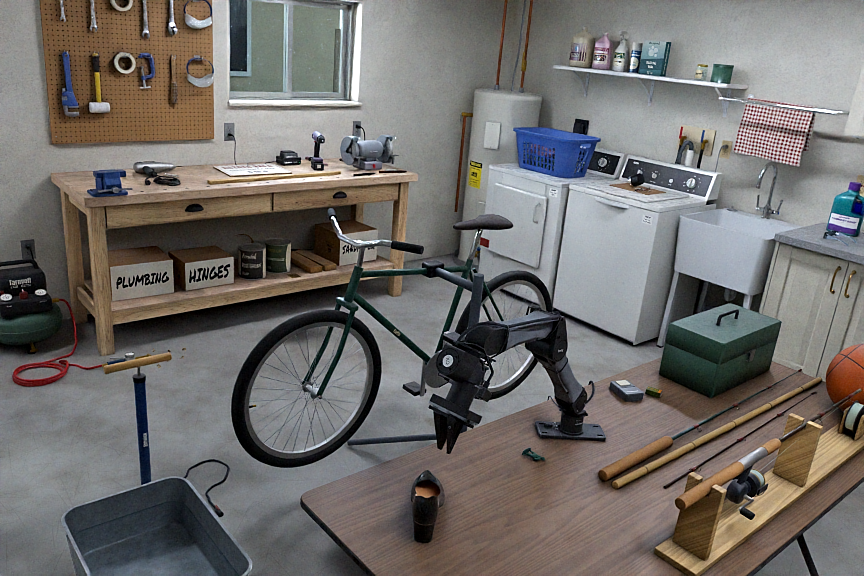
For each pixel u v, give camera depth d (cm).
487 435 194.0
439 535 153.3
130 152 418.5
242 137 460.4
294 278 449.5
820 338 374.5
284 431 325.3
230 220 473.1
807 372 382.6
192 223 456.7
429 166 568.8
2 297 364.6
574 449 190.7
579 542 154.7
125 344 396.8
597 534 157.8
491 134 538.7
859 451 200.4
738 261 402.1
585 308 471.9
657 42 466.6
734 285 407.1
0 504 261.3
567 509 165.6
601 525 160.9
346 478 170.2
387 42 508.2
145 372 367.8
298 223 507.4
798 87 419.2
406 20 512.6
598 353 437.7
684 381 232.0
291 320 256.1
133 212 369.0
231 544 220.0
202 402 343.8
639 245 432.1
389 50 511.3
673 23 474.0
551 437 194.9
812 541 278.9
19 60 368.1
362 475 171.9
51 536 247.8
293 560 247.0
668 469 185.0
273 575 239.4
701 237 417.0
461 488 170.1
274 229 496.5
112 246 428.7
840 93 402.1
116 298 391.1
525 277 331.0
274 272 455.5
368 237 489.8
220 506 271.3
